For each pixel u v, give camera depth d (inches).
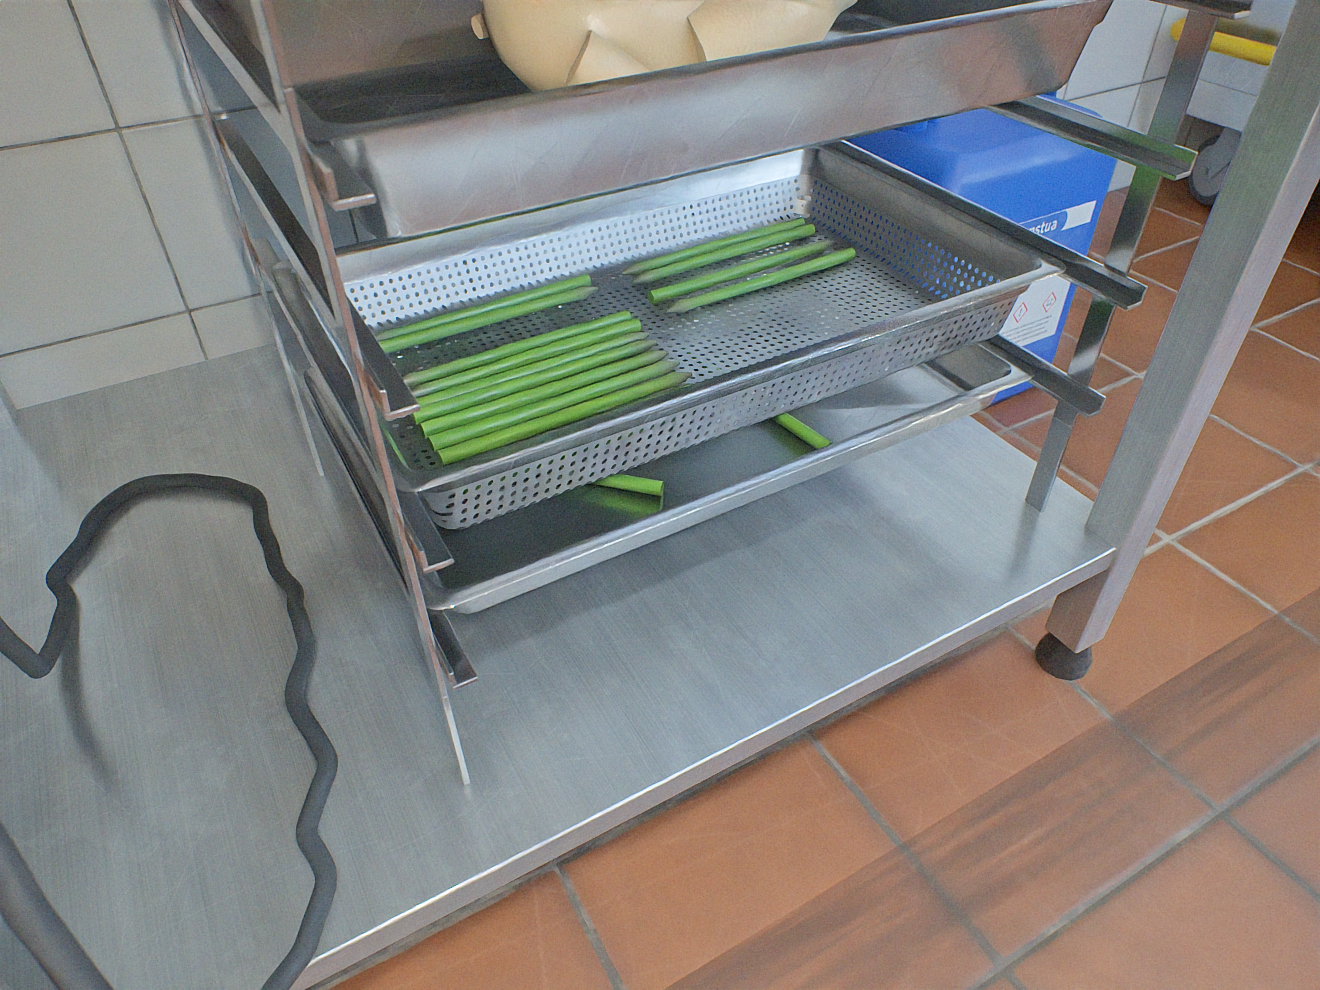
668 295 30.81
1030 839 30.26
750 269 32.08
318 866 21.99
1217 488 43.76
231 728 25.61
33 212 36.19
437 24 25.79
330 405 28.74
